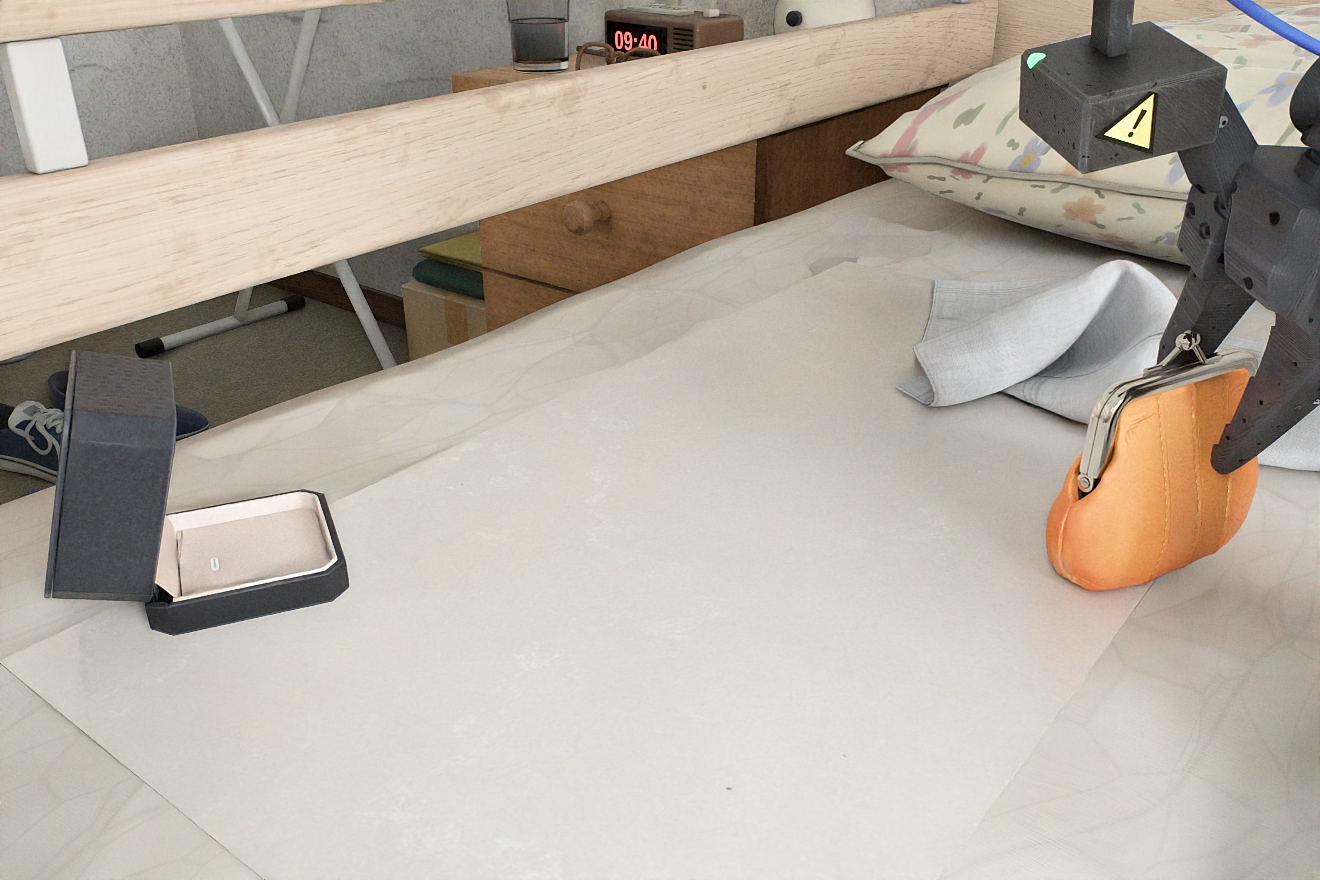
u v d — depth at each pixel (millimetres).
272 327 2147
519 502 457
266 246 585
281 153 577
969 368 530
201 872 289
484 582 405
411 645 372
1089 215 685
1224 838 298
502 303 1366
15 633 380
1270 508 454
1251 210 337
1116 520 379
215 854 294
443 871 288
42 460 1586
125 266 529
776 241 783
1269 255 331
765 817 304
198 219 551
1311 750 328
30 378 1932
